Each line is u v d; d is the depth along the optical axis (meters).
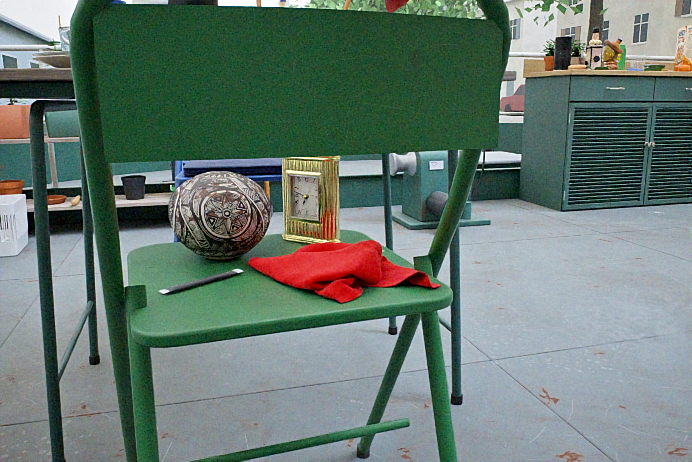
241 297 0.640
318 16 0.470
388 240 1.627
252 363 1.510
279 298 0.636
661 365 1.475
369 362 1.512
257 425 1.219
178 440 1.165
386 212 1.610
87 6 0.427
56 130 2.886
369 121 0.505
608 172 3.553
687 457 1.091
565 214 3.443
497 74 0.556
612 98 3.446
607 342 1.621
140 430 0.594
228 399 1.327
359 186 3.680
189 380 1.418
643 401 1.299
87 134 0.483
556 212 3.506
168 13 0.443
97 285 2.160
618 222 3.209
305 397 1.334
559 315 1.829
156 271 0.741
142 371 0.601
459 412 1.265
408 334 0.838
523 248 2.661
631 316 1.814
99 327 1.755
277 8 0.460
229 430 1.200
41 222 0.959
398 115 0.516
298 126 0.484
